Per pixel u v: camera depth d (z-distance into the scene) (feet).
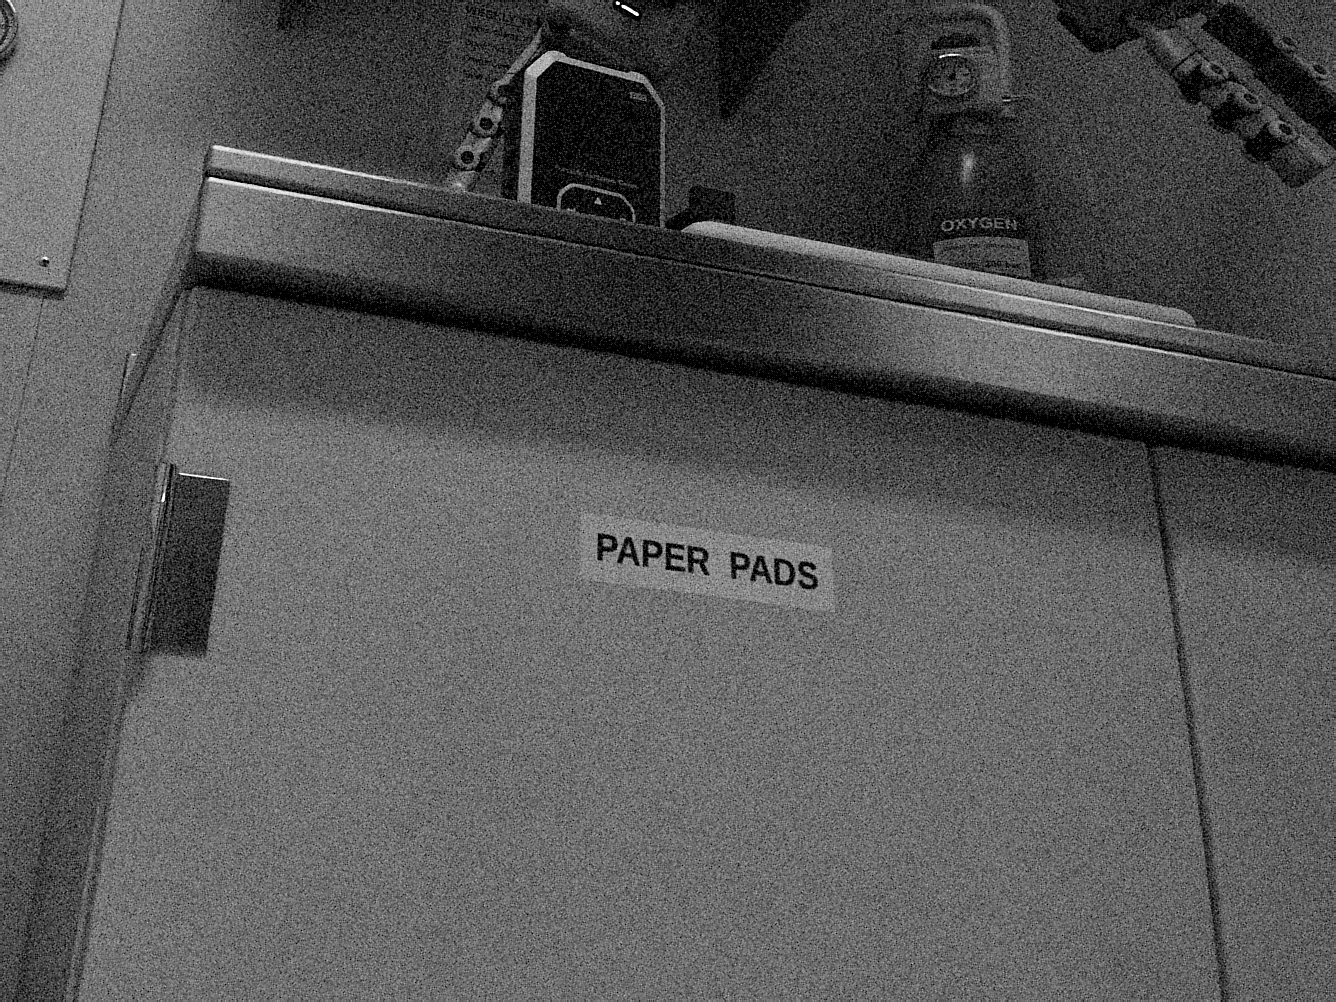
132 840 1.118
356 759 1.188
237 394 1.283
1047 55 3.649
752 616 1.338
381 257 1.307
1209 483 1.546
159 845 1.122
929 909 1.275
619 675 1.279
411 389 1.332
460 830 1.189
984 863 1.306
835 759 1.305
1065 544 1.465
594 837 1.218
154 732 1.153
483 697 1.238
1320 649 1.501
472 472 1.316
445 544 1.282
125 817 1.123
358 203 1.332
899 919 1.263
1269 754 1.434
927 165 3.333
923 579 1.404
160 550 1.192
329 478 1.276
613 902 1.201
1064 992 1.279
